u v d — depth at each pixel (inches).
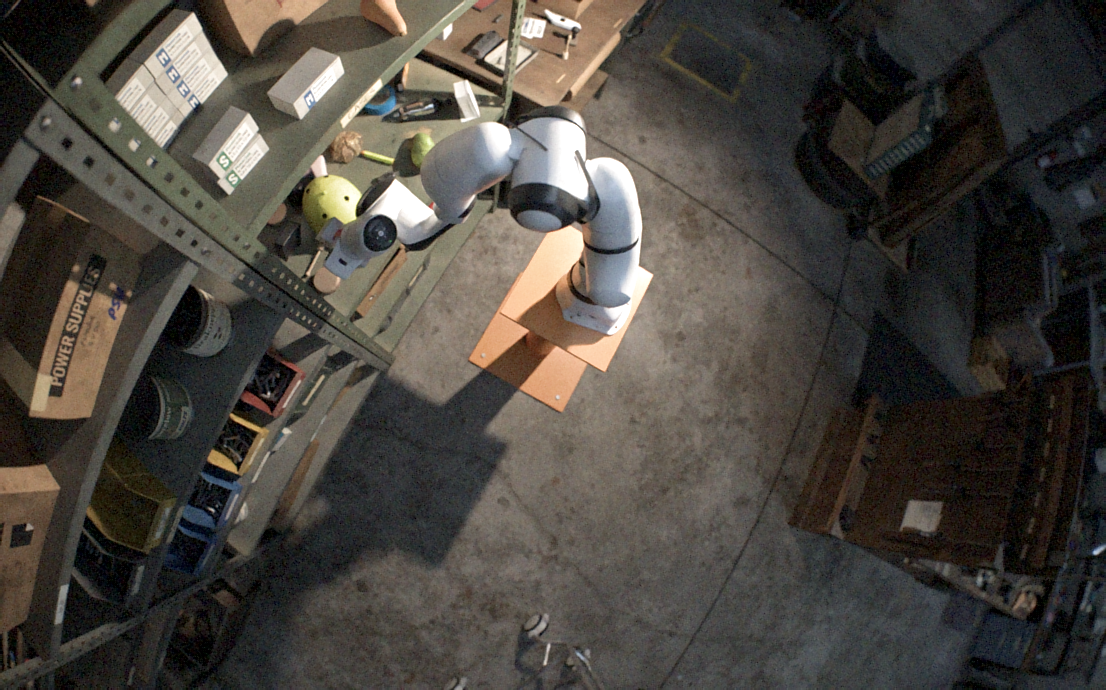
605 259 33.81
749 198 95.86
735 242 92.56
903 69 79.60
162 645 36.22
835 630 77.75
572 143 25.53
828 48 118.55
